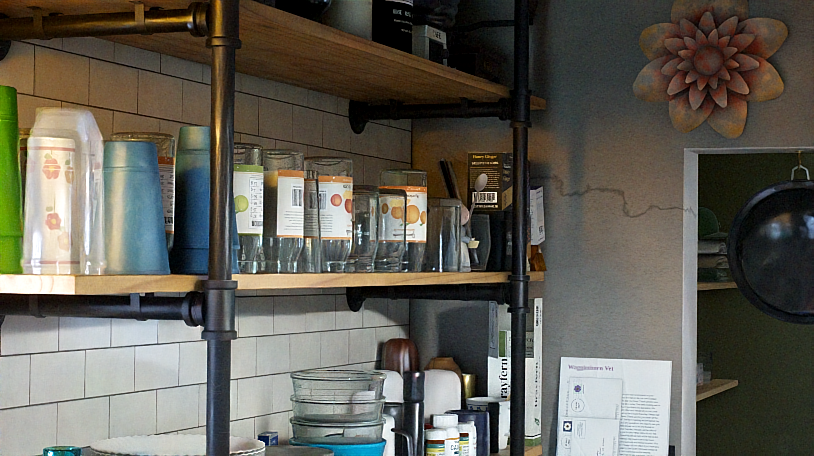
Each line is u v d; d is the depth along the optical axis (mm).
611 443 3021
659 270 3032
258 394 2596
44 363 2037
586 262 3086
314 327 2797
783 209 2977
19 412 1987
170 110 2330
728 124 2971
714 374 5382
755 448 5325
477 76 2960
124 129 2213
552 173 3116
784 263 2991
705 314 5398
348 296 2923
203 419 2425
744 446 5338
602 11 3086
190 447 2134
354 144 2957
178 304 1807
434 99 2903
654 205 3039
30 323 2008
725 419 5364
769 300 3019
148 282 1699
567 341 3096
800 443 5270
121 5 1856
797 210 2963
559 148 3112
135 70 2240
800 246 2972
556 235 3110
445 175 2876
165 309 1812
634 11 3063
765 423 5314
